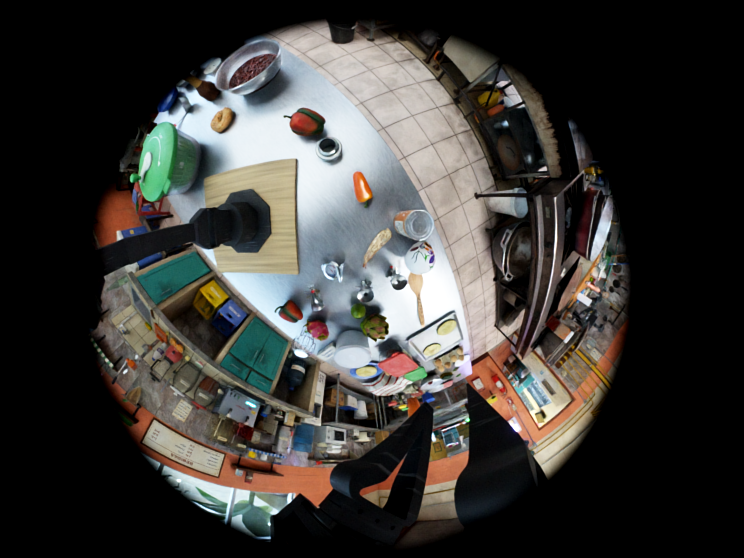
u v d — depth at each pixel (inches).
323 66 16.33
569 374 31.68
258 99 6.82
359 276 19.05
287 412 48.25
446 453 129.26
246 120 8.11
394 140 33.96
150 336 23.79
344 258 17.79
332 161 12.15
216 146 8.88
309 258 17.54
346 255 17.62
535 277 30.40
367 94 24.57
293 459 42.51
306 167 12.40
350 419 95.23
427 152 35.58
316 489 34.02
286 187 12.85
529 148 17.22
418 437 2.32
